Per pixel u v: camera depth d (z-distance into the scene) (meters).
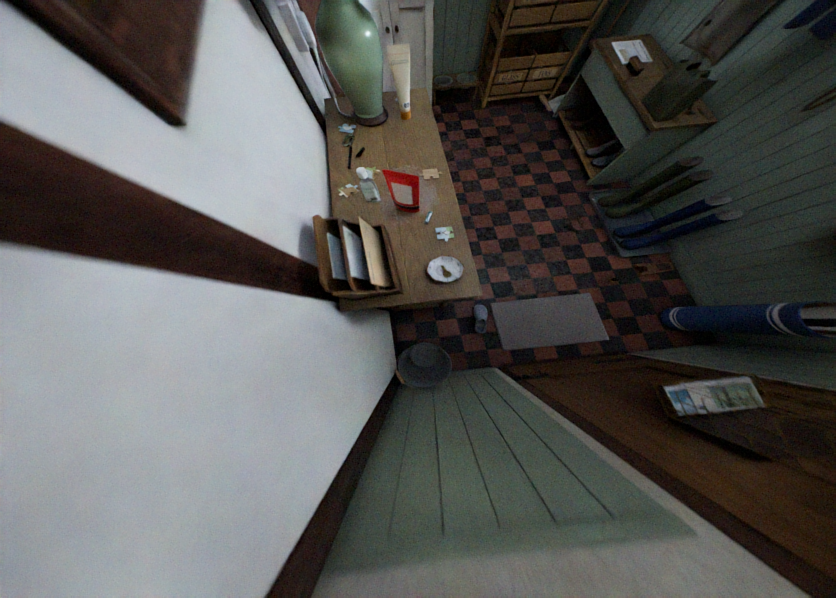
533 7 1.175
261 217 0.291
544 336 1.202
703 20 0.923
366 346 0.643
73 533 0.108
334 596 0.249
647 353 1.113
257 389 0.232
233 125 0.271
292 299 0.325
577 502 0.331
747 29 0.881
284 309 0.302
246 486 0.200
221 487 0.179
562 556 0.265
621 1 1.317
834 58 0.734
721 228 1.077
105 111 0.151
